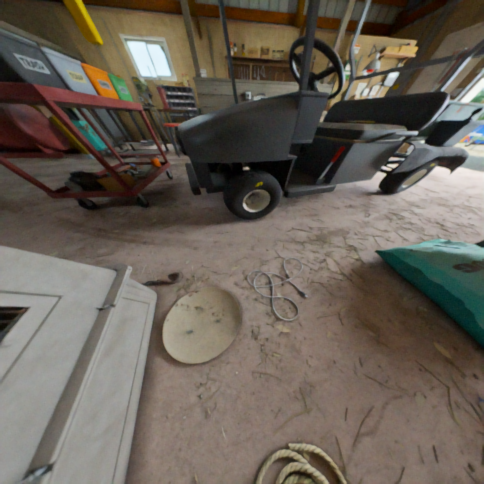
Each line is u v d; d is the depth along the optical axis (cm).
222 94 238.4
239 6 278.1
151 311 54.2
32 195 136.8
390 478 31.6
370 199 145.1
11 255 23.6
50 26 266.2
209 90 232.6
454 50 235.9
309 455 33.5
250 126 56.0
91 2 257.3
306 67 49.0
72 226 100.4
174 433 35.5
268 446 34.3
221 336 51.3
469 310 50.7
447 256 56.2
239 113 54.6
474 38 216.6
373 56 219.8
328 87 245.9
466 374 44.9
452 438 35.7
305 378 43.5
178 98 368.0
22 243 86.4
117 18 266.8
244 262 78.2
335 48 213.5
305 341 50.8
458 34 230.4
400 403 40.0
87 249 83.5
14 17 255.2
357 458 33.3
